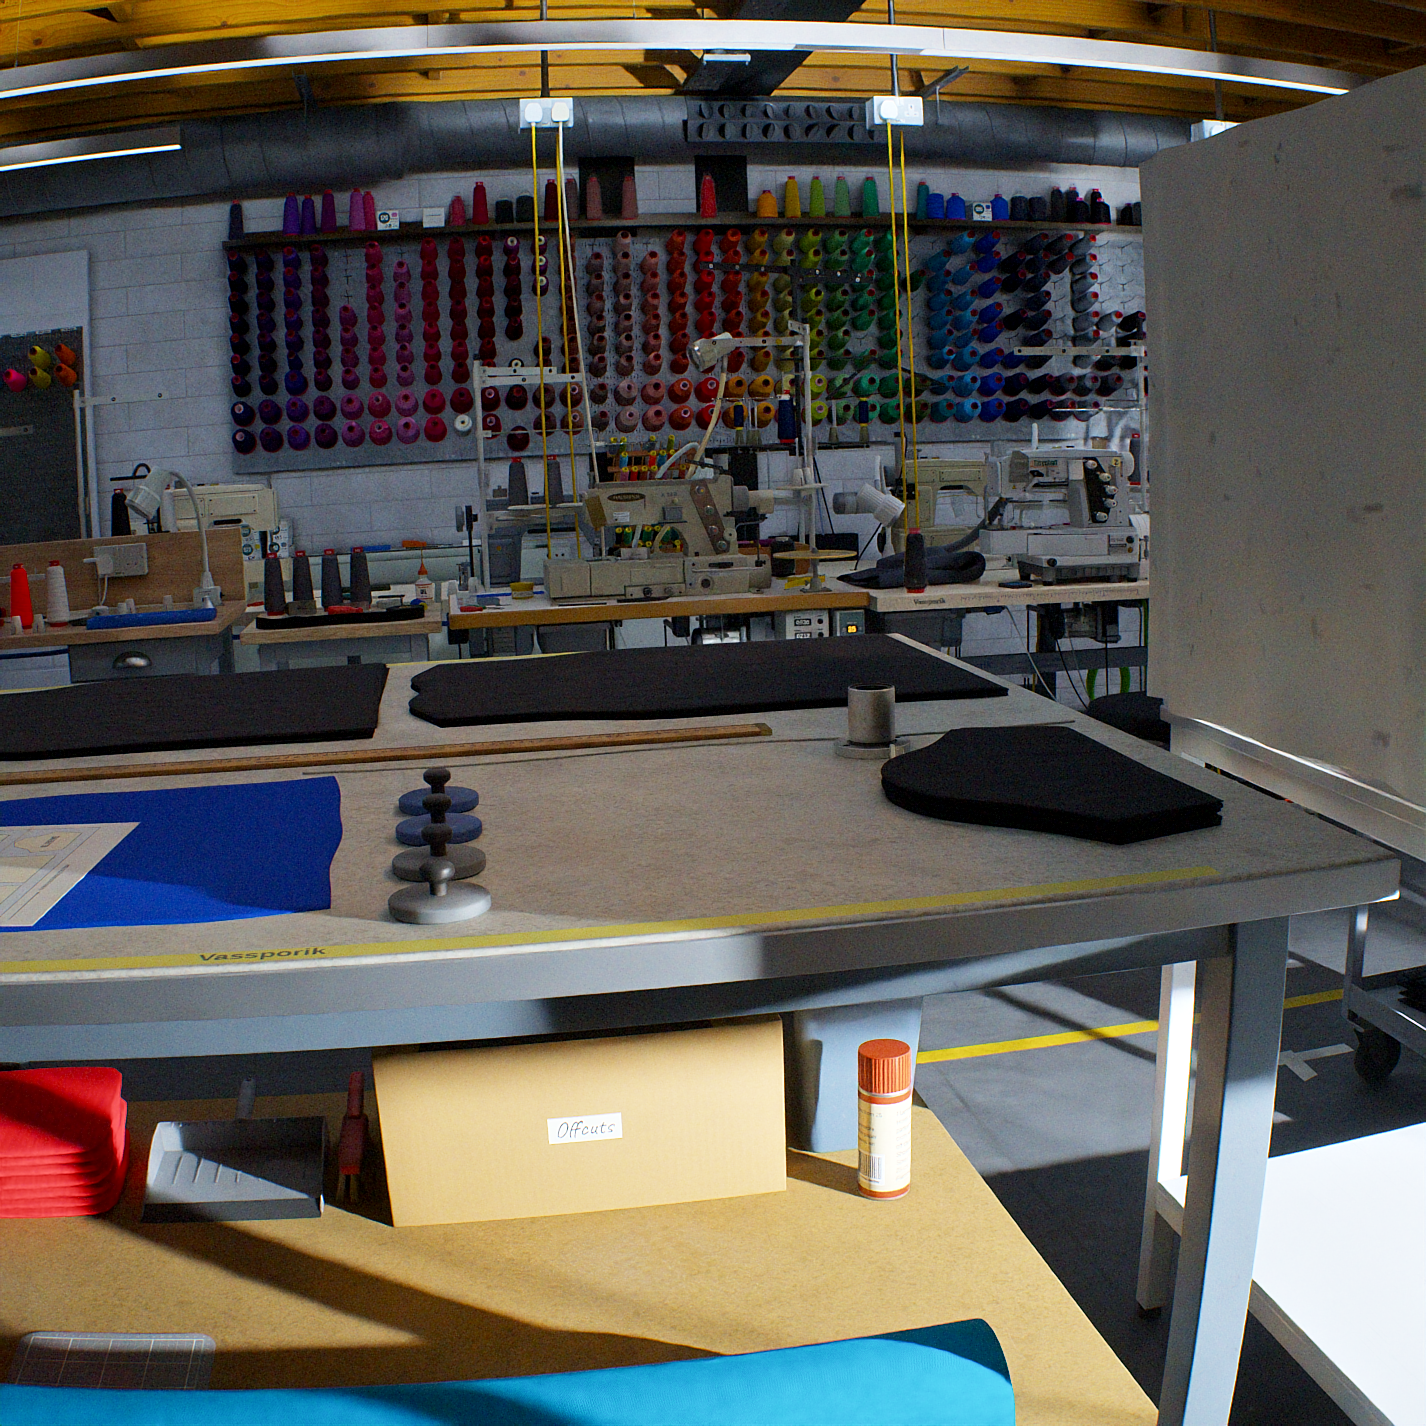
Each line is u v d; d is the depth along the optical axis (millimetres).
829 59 5043
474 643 4371
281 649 3706
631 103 5179
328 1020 1007
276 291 5375
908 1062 1837
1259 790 4800
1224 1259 1162
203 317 5361
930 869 1085
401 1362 1508
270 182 5047
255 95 5066
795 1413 1226
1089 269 5802
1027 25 4768
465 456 5602
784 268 4511
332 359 5455
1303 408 1394
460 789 1332
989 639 6103
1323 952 3286
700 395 5656
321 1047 1009
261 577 4398
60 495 5308
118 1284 1634
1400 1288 1532
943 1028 3012
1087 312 5790
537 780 1412
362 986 930
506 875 1107
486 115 5082
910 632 3919
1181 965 1821
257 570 4393
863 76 5440
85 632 3497
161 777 1470
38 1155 1762
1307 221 1346
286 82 5079
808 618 3909
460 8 4105
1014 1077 2757
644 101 5193
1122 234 5923
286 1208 1843
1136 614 6198
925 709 1693
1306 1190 1798
